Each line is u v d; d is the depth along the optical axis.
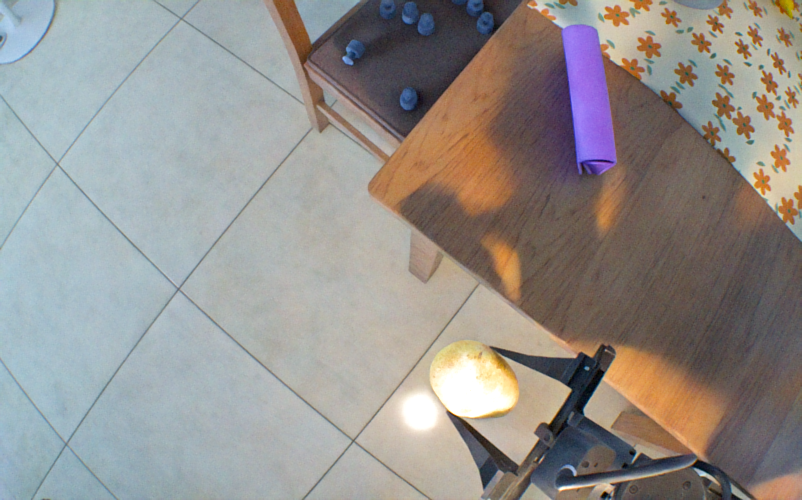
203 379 1.300
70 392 1.308
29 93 1.512
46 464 1.266
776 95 0.594
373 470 1.236
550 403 1.244
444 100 0.613
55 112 1.486
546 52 0.619
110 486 1.250
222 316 1.330
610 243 0.569
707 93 0.599
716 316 0.544
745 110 0.592
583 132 0.525
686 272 0.557
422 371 1.278
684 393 0.530
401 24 0.970
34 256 1.393
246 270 1.351
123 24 1.534
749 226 0.562
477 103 0.610
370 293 1.323
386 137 1.011
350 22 0.981
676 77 0.605
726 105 0.594
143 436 1.276
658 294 0.554
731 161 0.579
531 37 0.625
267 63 1.466
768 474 0.495
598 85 0.530
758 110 0.591
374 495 1.222
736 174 0.576
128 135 1.449
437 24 0.968
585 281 0.563
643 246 0.566
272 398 1.283
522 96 0.609
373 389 1.276
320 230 1.361
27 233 1.409
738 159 0.579
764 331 0.535
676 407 0.527
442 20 0.969
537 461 0.404
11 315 1.361
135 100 1.471
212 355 1.312
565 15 0.628
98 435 1.280
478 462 0.404
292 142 1.413
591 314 0.555
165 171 1.418
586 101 0.528
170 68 1.485
